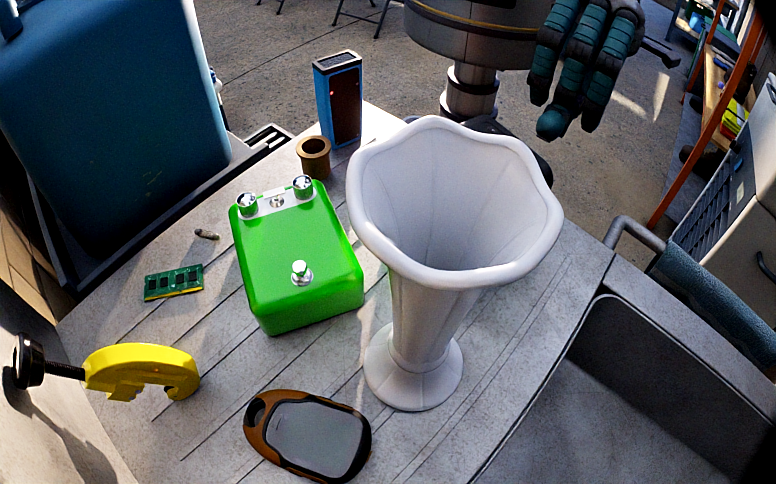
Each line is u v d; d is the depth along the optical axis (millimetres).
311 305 317
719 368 291
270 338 338
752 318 320
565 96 409
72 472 168
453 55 706
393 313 230
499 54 672
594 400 439
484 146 179
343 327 345
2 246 696
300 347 332
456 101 915
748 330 325
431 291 163
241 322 347
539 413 437
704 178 1533
